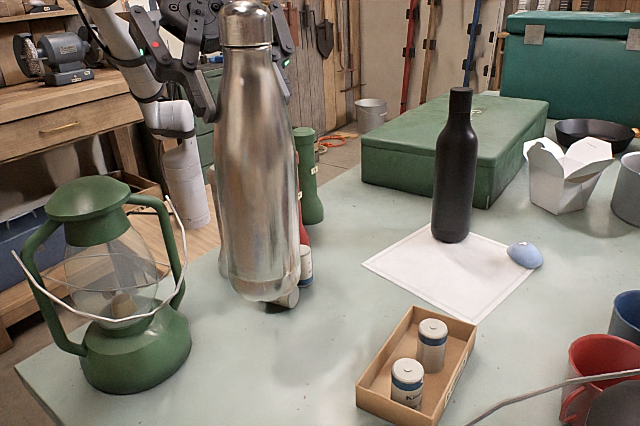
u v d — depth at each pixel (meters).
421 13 3.604
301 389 0.517
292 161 0.360
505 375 0.517
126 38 0.771
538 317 0.604
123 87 1.765
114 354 0.506
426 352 0.510
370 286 0.690
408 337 0.580
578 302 0.626
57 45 1.729
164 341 0.533
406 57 3.701
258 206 0.355
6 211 2.036
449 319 0.566
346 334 0.597
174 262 0.567
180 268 0.576
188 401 0.508
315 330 0.607
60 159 2.189
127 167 2.377
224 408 0.497
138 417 0.490
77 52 1.797
